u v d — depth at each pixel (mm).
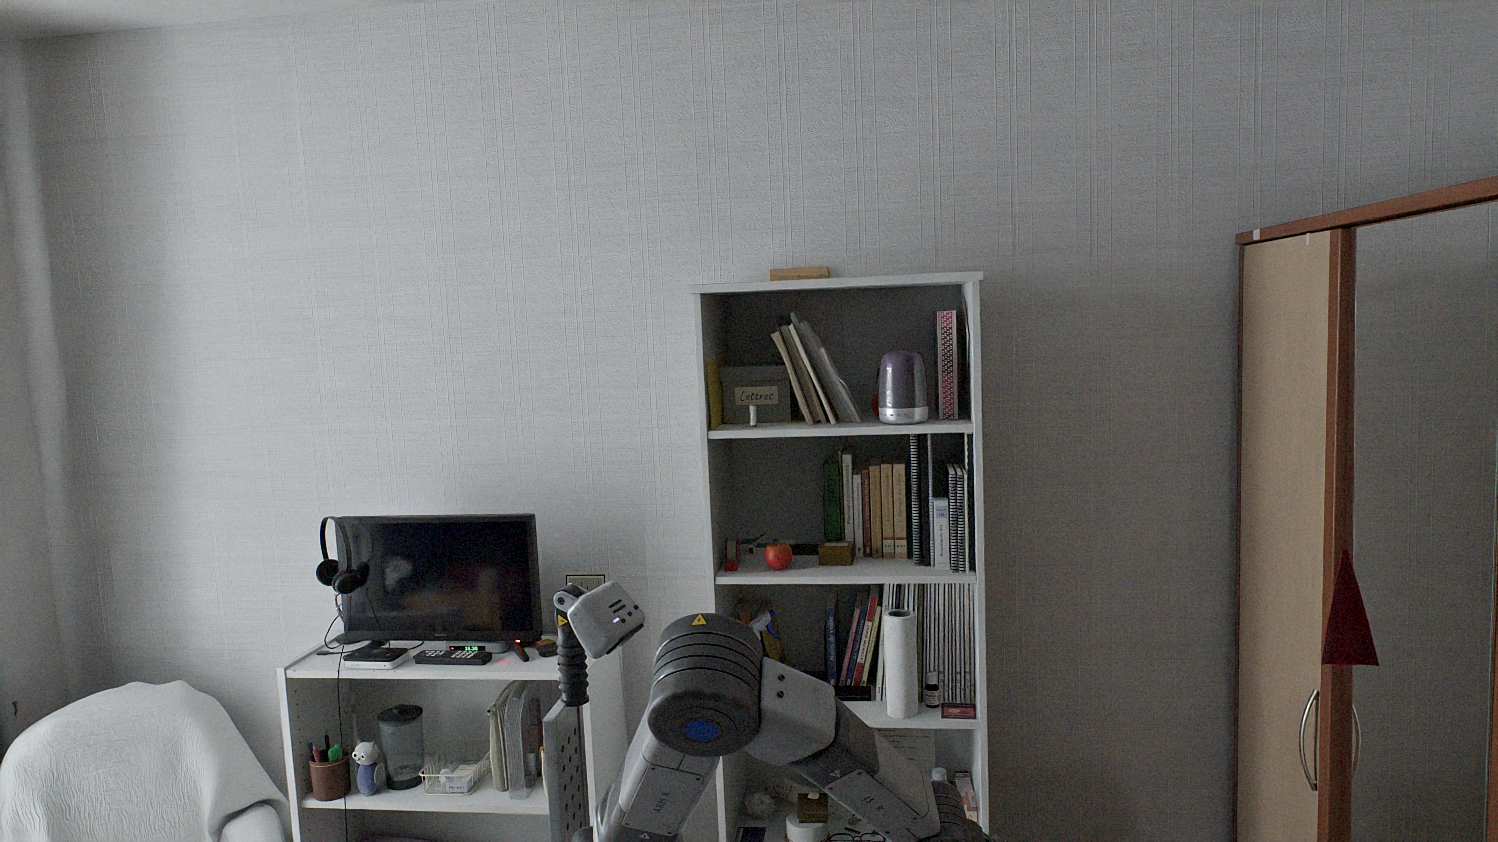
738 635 897
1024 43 2256
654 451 2483
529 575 2341
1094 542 2361
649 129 2393
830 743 909
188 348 2624
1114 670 2390
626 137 2403
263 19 2493
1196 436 2302
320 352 2574
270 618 2682
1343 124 2185
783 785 2471
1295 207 2218
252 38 2502
